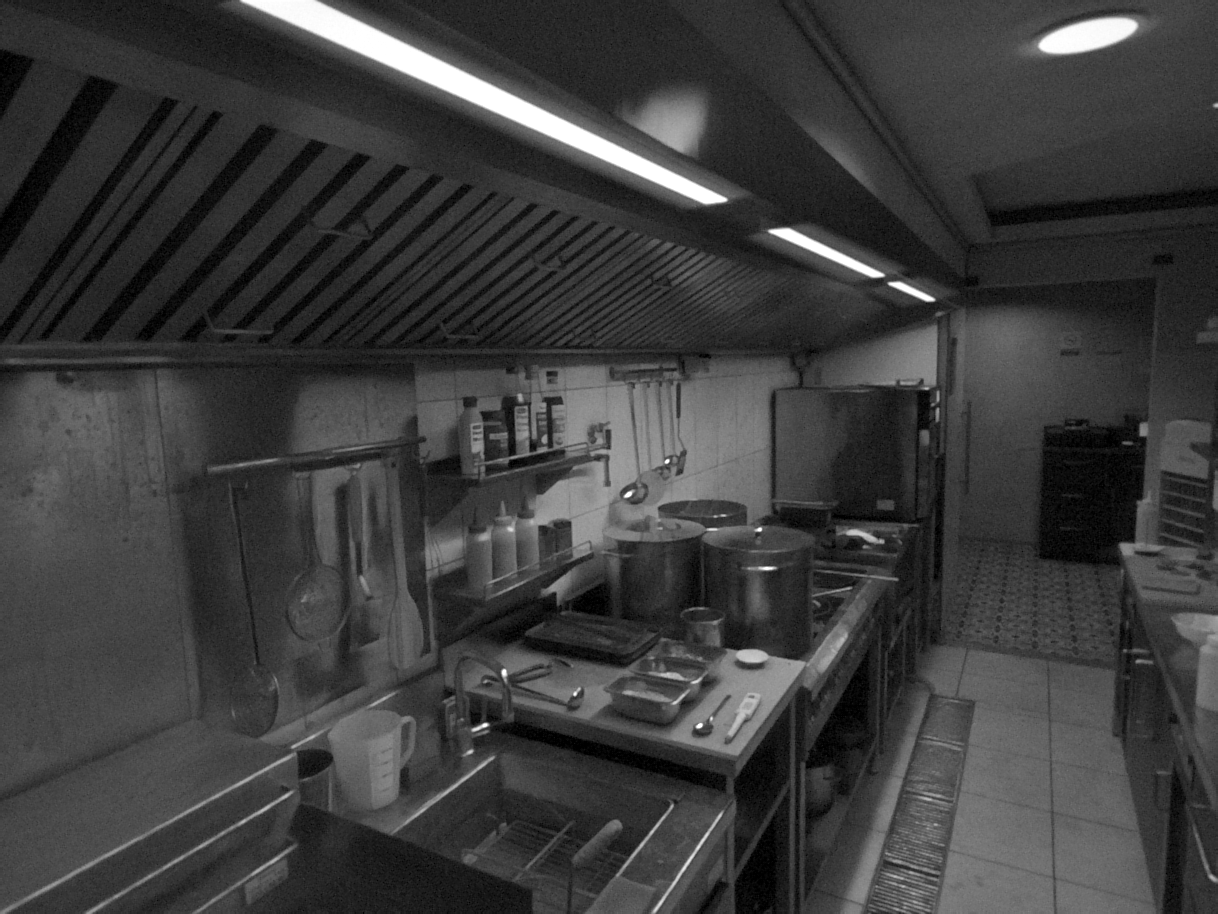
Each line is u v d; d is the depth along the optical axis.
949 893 2.381
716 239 1.817
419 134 0.943
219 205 0.903
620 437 2.624
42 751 1.109
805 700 1.962
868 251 1.769
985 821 2.740
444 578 1.847
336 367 1.547
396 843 1.078
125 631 1.205
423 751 1.585
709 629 1.902
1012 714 3.540
